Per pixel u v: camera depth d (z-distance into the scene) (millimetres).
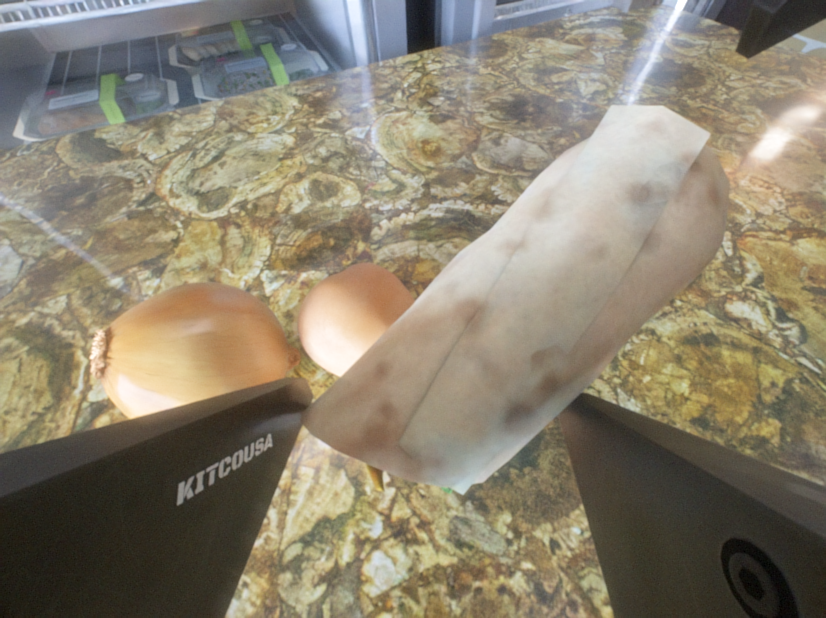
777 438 174
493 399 69
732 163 302
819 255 241
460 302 77
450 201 282
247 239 263
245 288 236
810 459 169
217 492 61
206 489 58
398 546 153
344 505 162
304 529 157
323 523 158
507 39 466
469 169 306
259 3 911
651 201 72
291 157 323
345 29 633
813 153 307
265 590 145
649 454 53
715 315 216
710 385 191
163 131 353
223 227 271
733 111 349
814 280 229
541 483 165
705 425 179
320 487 166
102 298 234
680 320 214
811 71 392
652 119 75
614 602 62
